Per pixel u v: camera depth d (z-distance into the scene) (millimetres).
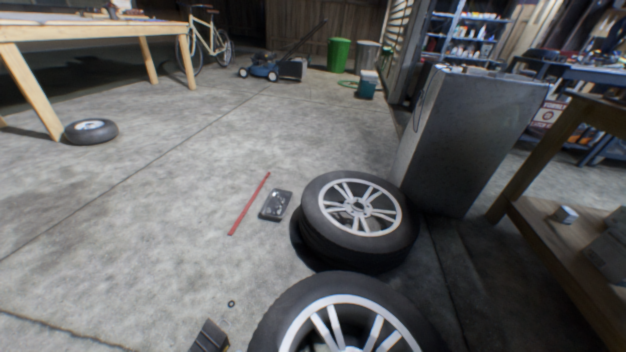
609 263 914
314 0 6667
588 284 882
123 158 1643
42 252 997
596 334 919
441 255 1178
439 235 1293
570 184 1909
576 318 966
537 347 860
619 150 2237
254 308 885
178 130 2089
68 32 1657
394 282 1029
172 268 990
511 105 1023
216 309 870
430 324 709
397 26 3996
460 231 1335
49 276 916
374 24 6748
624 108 830
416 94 3042
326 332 687
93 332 776
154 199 1328
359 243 944
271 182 1563
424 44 5525
